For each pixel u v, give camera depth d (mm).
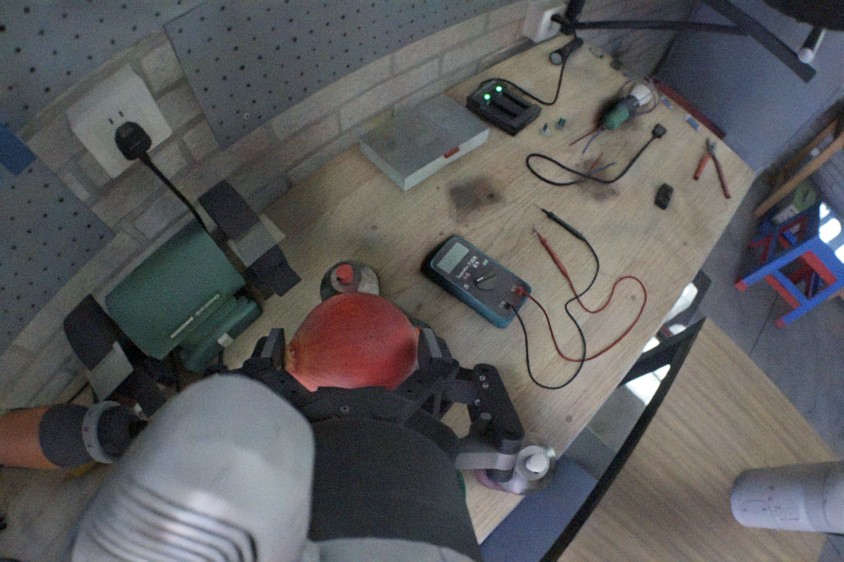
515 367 577
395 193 653
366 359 214
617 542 474
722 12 532
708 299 1625
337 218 632
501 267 589
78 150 326
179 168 461
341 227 628
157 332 419
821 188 1719
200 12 300
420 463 111
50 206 323
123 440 266
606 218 668
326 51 463
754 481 462
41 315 419
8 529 438
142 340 409
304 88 491
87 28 226
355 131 678
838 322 1672
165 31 290
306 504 54
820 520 334
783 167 1789
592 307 614
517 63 788
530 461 359
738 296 1647
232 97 418
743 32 533
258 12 348
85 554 51
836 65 993
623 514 485
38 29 190
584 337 593
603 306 613
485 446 161
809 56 459
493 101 712
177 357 507
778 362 1562
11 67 193
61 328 466
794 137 1393
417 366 407
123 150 320
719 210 705
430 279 609
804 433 533
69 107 283
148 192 448
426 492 102
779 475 422
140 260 516
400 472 104
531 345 589
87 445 255
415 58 625
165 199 479
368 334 215
